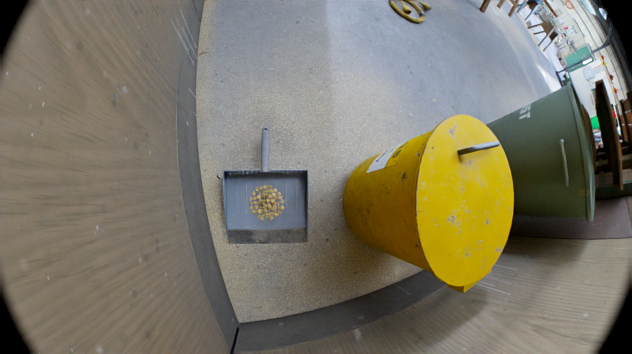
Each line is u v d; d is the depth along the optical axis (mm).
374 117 704
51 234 66
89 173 138
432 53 820
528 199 422
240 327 506
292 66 672
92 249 121
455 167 276
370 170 478
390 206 347
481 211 272
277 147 632
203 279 405
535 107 377
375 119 704
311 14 719
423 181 269
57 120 83
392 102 728
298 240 610
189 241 394
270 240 594
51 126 75
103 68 150
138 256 205
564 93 246
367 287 631
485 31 1041
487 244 277
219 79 621
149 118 295
